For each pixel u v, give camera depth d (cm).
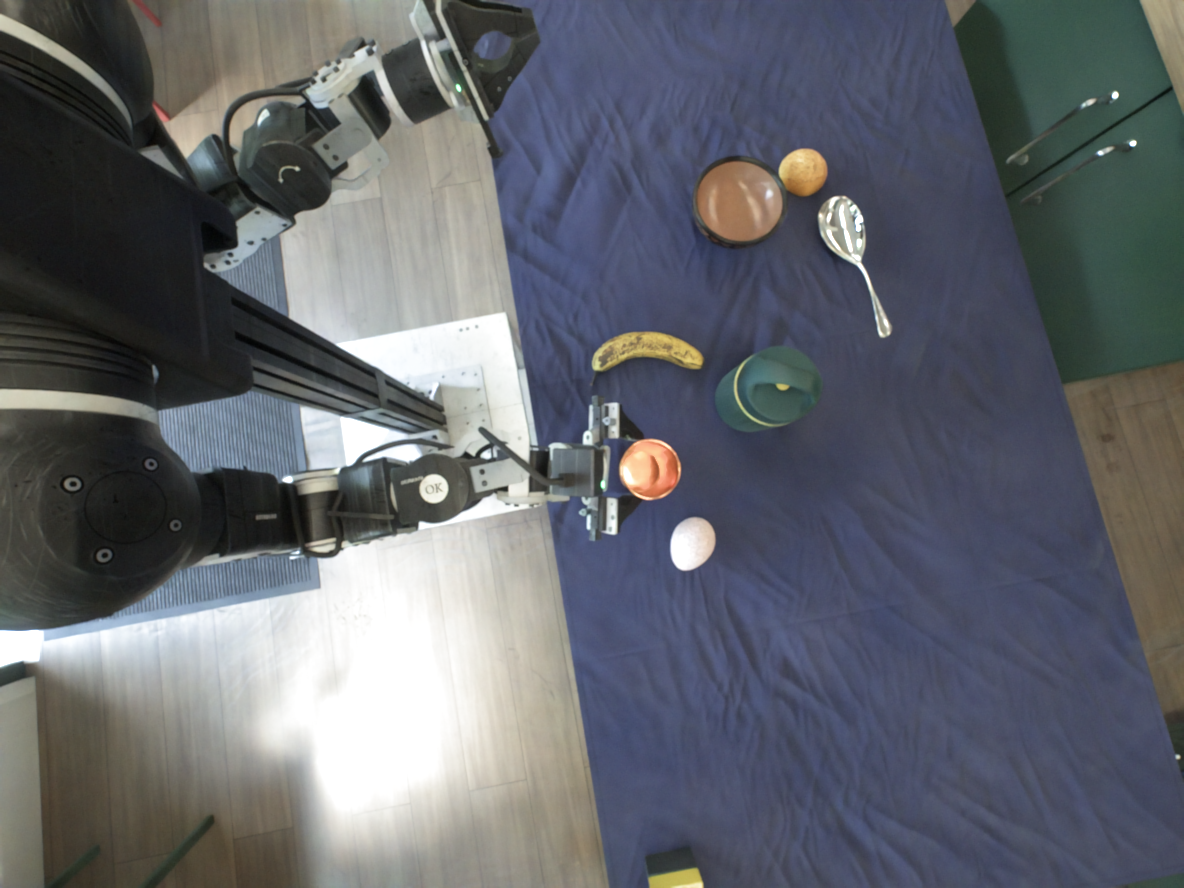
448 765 128.5
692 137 71.5
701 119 71.9
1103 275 70.7
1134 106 63.7
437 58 37.2
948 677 62.0
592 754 60.7
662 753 60.7
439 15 34.9
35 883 122.9
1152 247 64.6
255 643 132.3
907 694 61.7
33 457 18.3
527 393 127.3
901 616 62.9
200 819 126.7
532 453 40.9
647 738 60.9
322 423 140.1
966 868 59.2
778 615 62.9
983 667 62.2
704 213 66.5
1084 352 75.1
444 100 40.0
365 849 125.9
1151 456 139.7
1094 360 74.0
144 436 23.0
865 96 72.5
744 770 60.5
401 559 135.3
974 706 61.5
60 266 19.7
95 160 22.3
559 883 125.0
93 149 22.3
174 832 126.2
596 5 74.3
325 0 157.9
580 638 62.4
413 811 127.1
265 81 154.1
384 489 39.9
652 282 68.6
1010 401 66.6
